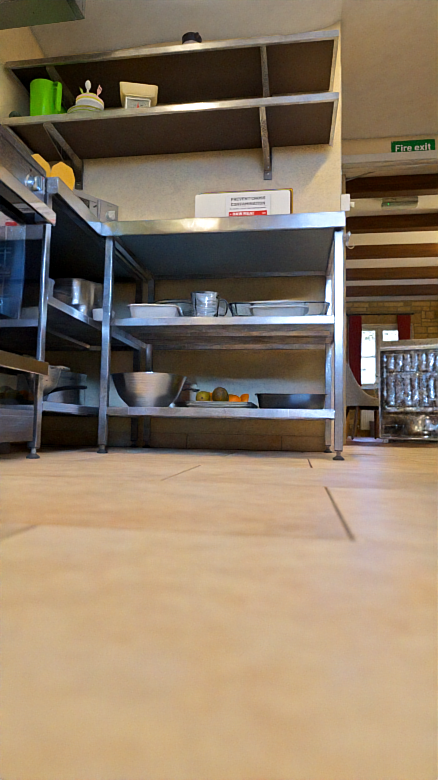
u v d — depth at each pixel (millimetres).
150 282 2597
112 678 214
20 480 958
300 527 553
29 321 1535
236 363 2548
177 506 682
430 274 7655
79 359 2676
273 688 209
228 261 2362
